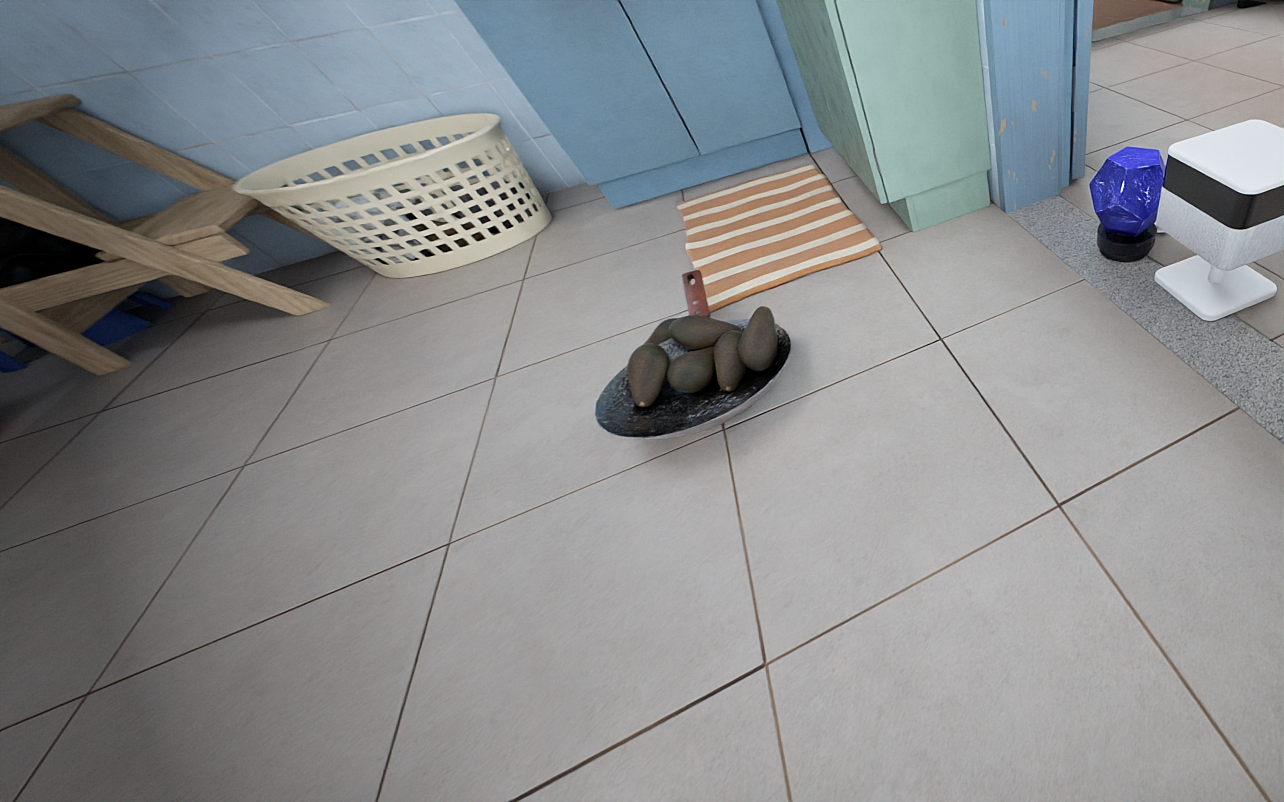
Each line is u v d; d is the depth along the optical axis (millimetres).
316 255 1417
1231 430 703
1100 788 455
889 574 612
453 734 541
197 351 1135
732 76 1313
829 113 1187
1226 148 744
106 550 765
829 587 609
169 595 698
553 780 503
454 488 778
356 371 1017
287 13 1142
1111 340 852
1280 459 664
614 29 1156
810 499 697
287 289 1165
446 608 642
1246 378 764
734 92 1337
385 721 556
